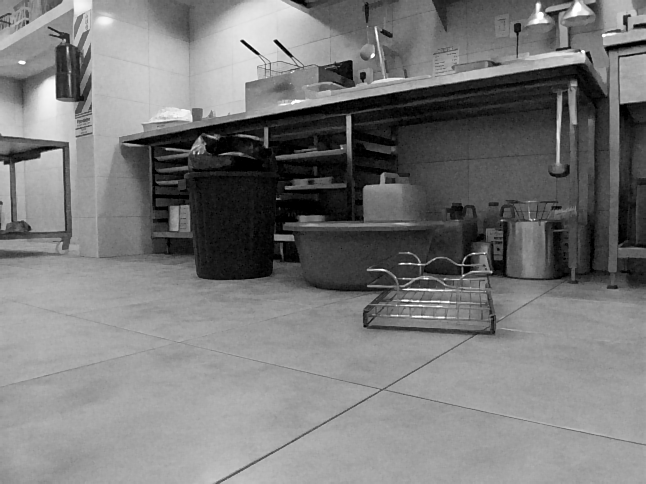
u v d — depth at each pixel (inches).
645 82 64.85
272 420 26.67
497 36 99.04
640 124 83.83
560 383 31.42
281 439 24.36
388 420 26.44
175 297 67.46
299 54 130.11
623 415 26.05
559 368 34.46
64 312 57.27
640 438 23.26
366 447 23.36
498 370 34.43
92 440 24.15
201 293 70.71
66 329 48.52
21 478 20.36
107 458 22.32
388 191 94.61
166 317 54.22
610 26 86.99
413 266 71.95
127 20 138.78
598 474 20.18
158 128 136.13
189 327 49.30
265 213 86.85
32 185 230.20
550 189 95.11
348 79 116.37
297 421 26.51
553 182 94.71
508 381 32.12
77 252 156.16
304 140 130.66
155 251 148.91
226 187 82.92
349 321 51.24
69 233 148.89
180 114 136.07
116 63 136.64
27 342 43.36
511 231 81.98
